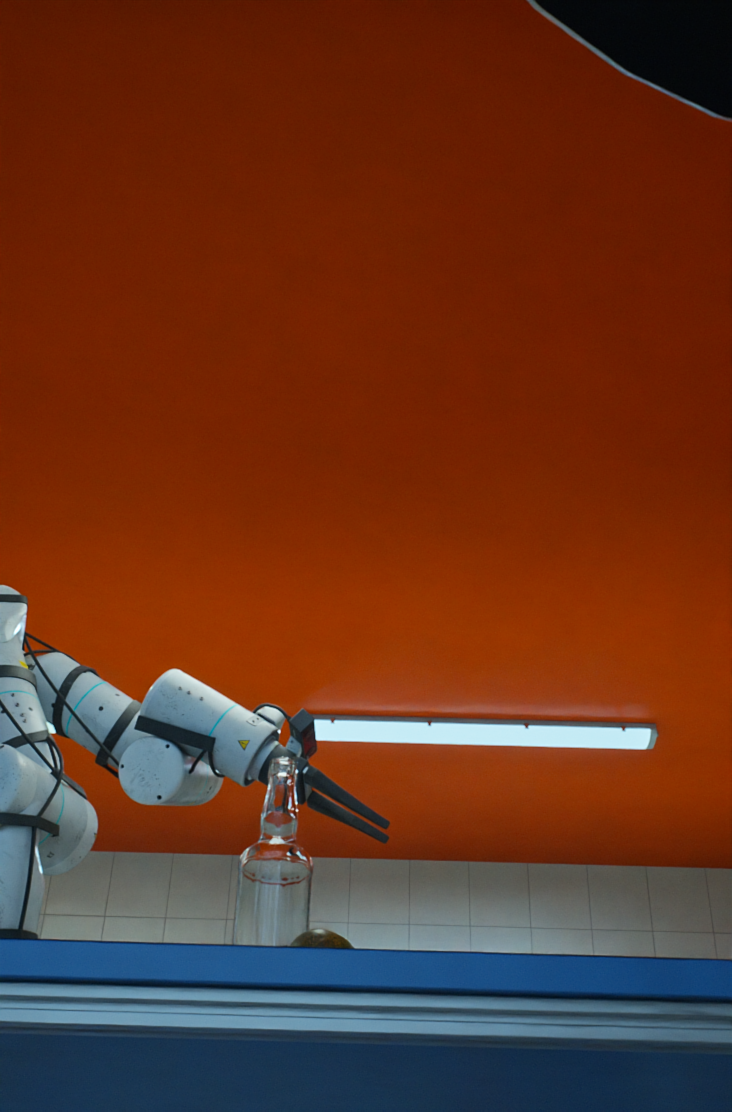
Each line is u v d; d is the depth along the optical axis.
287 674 4.932
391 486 3.914
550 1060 1.076
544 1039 0.897
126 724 1.906
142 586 4.426
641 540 4.123
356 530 4.114
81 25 2.630
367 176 2.934
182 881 6.471
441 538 4.141
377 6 2.579
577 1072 1.111
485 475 3.858
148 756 1.786
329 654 4.793
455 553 4.211
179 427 3.703
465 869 6.529
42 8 2.600
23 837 1.581
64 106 2.795
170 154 2.896
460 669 4.866
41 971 0.906
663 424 3.640
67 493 3.984
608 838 6.248
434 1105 1.245
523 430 3.677
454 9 2.580
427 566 4.280
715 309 3.259
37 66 2.713
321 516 4.055
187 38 2.649
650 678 4.890
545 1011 0.907
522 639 4.667
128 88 2.753
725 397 3.538
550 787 5.758
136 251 3.142
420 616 4.549
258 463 3.835
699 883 6.502
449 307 3.275
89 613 4.586
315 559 4.260
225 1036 0.911
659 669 4.829
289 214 3.033
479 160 2.889
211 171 2.933
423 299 3.254
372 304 3.273
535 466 3.815
